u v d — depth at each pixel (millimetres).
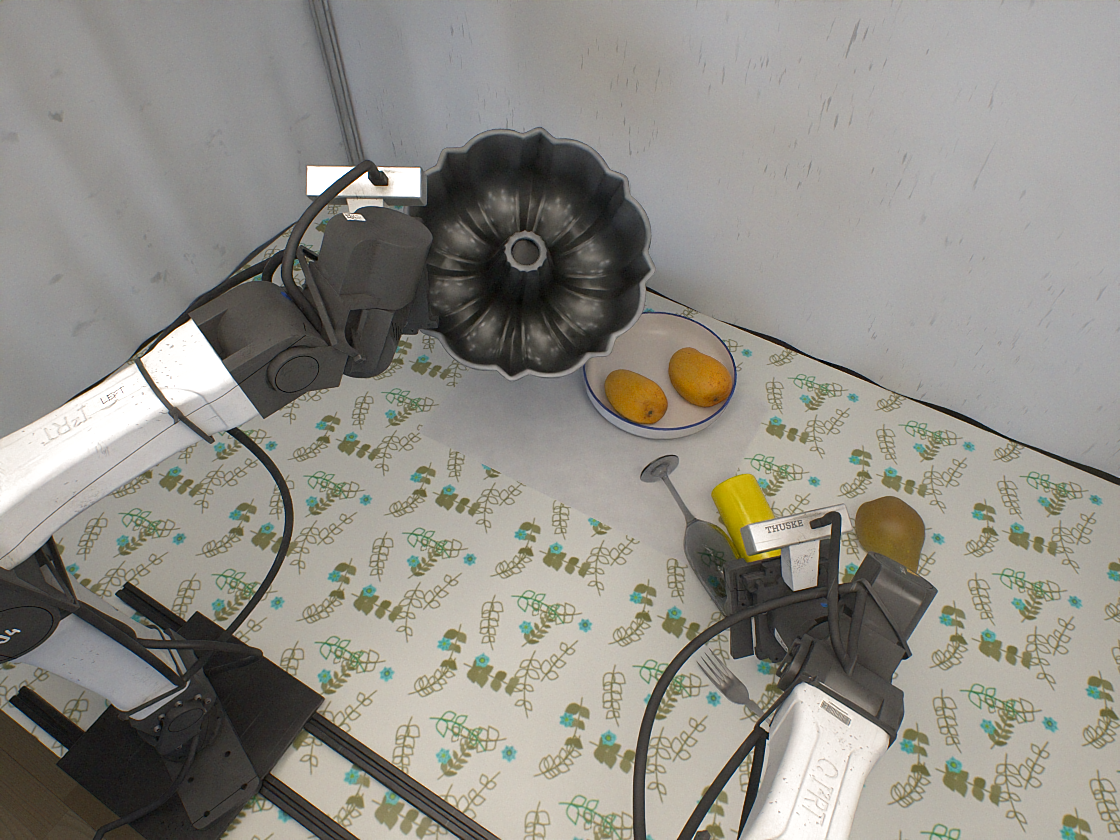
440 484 1043
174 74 1045
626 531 1004
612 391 1046
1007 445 1091
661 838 794
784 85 907
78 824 1564
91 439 479
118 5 942
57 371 1084
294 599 944
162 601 941
